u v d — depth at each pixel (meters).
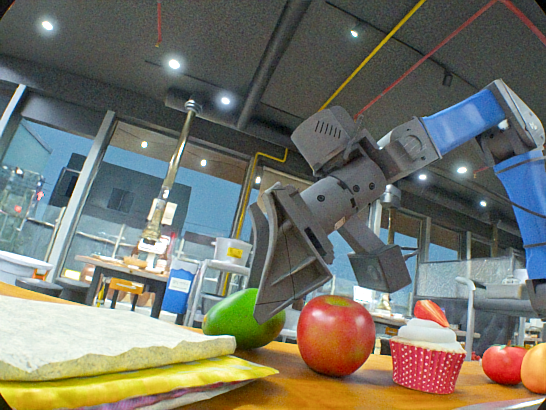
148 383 0.098
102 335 0.141
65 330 0.129
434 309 0.257
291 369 0.230
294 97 3.050
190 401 0.123
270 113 3.417
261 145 3.932
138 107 3.483
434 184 4.278
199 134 3.672
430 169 3.882
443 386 0.216
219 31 2.381
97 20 2.421
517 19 1.626
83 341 0.122
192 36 2.483
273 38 2.065
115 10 2.291
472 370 0.355
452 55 2.103
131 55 2.846
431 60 2.186
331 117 0.323
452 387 0.220
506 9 1.594
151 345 0.129
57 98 3.270
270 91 3.033
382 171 0.342
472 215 4.464
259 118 3.565
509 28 1.721
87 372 0.097
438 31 1.940
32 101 3.162
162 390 0.101
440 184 4.234
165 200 2.665
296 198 0.277
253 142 3.901
